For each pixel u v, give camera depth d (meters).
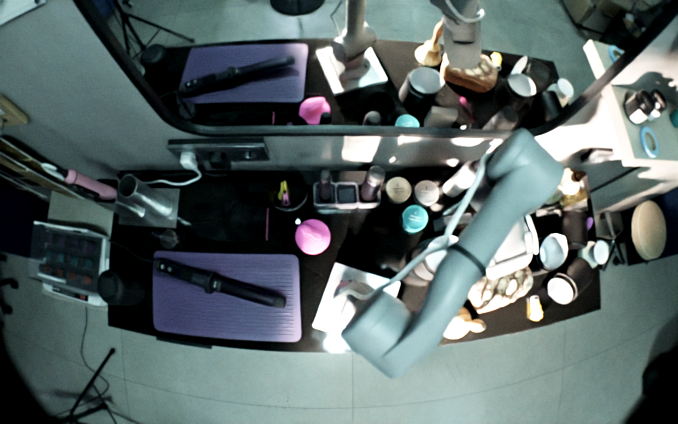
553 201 0.820
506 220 0.287
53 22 0.307
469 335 0.734
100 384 1.243
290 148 0.764
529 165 0.302
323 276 0.776
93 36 0.358
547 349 1.418
